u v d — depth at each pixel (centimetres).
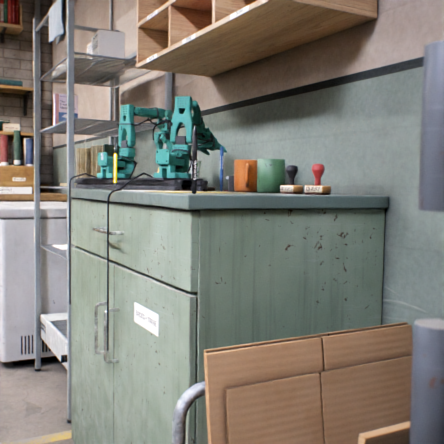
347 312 133.6
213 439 95.4
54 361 313.5
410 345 118.6
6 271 295.2
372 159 141.5
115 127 265.2
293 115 170.7
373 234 136.0
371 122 141.6
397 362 115.3
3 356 297.6
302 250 126.2
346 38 149.3
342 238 131.5
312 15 137.3
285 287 124.6
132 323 144.6
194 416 116.0
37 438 218.7
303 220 125.8
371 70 141.3
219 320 117.2
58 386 275.1
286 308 125.1
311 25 145.8
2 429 226.3
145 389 137.1
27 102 446.9
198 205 112.1
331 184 155.6
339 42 151.8
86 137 376.6
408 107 131.0
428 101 34.0
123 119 195.1
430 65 33.8
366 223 134.8
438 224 124.0
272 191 160.0
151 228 131.9
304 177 166.4
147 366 135.7
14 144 426.3
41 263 303.4
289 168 146.4
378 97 139.4
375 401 111.7
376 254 136.9
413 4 129.1
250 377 99.8
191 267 113.6
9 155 453.4
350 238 132.7
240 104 198.3
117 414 156.8
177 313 119.5
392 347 116.2
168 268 123.4
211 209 113.8
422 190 34.7
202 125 184.5
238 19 141.6
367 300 136.4
